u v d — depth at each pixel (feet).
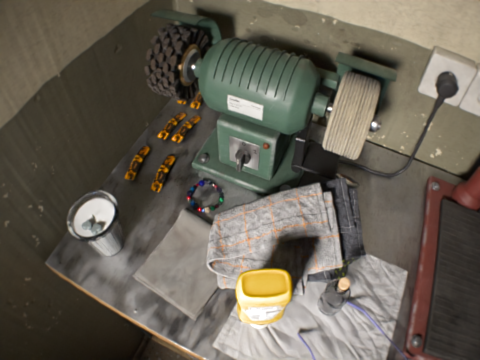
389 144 2.402
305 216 1.711
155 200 2.080
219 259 1.735
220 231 1.794
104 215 1.693
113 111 2.075
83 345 2.536
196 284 1.754
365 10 1.764
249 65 1.646
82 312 2.403
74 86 1.675
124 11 1.824
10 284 1.604
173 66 1.788
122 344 3.280
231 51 1.671
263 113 1.700
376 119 1.653
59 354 2.223
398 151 2.410
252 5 2.045
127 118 2.246
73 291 2.219
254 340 1.603
